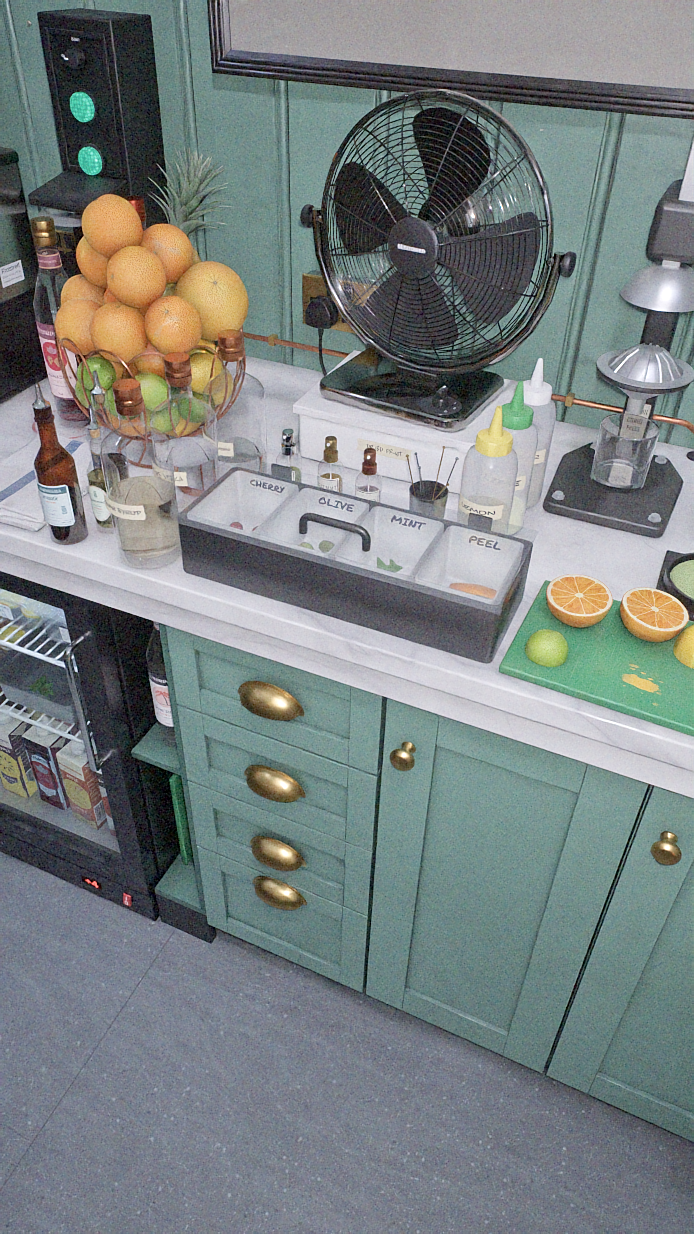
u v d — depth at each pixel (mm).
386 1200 1393
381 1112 1494
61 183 1393
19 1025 1595
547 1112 1502
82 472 1255
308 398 1309
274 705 1152
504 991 1370
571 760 1013
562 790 1059
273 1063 1553
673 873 1050
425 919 1346
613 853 1074
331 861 1362
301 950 1565
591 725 930
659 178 1211
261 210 1478
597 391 1418
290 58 1304
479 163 1101
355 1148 1450
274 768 1282
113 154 1379
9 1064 1541
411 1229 1364
